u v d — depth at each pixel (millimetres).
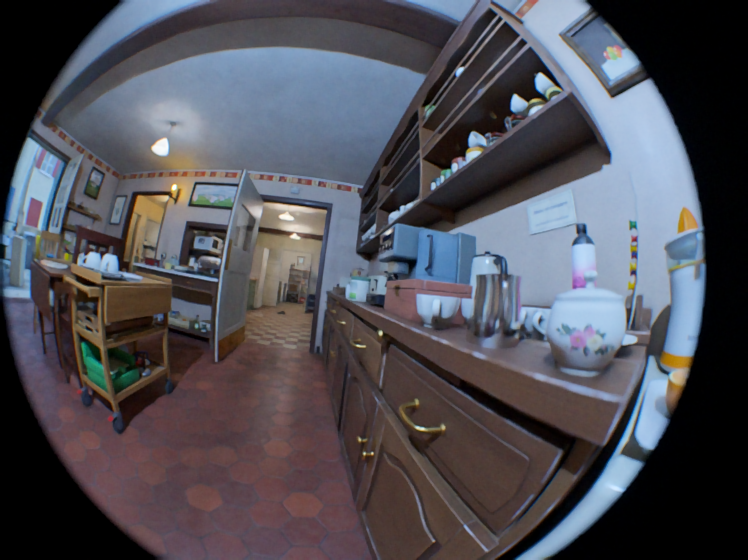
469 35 558
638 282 194
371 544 249
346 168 2737
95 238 659
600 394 58
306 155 2482
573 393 82
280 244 7422
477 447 168
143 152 1950
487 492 115
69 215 1200
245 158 2544
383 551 192
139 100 991
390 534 220
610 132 216
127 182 2417
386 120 1734
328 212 3065
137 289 753
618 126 172
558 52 255
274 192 2961
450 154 1068
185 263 2730
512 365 158
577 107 236
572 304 117
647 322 138
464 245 846
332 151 2363
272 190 2958
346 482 696
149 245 5993
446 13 551
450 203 1101
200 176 2753
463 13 507
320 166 2739
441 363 272
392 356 487
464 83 757
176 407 900
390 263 962
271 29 760
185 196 2686
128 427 475
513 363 163
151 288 881
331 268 3022
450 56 756
